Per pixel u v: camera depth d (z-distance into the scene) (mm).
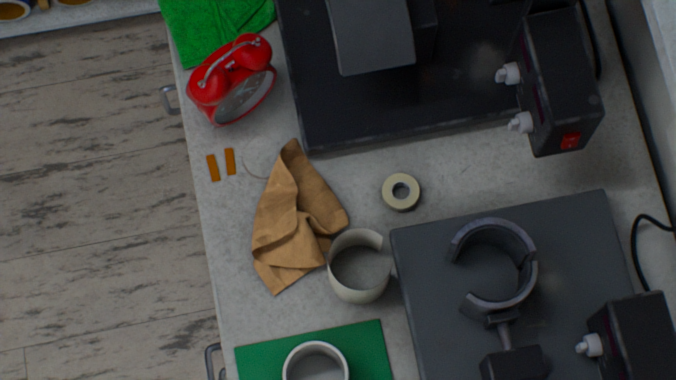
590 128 1441
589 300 1530
